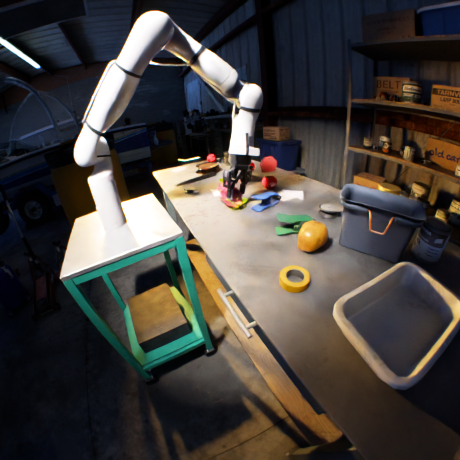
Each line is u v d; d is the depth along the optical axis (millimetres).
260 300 380
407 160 1134
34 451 460
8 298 1197
